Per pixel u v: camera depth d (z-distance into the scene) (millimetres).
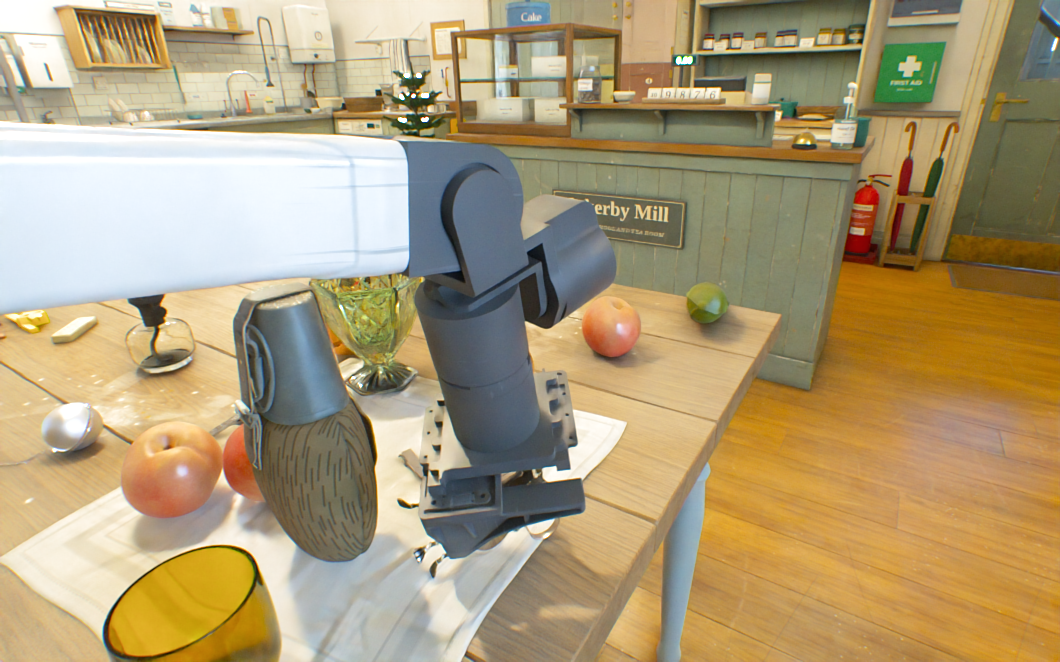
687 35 3759
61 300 171
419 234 240
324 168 210
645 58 3733
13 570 446
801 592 1349
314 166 208
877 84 3443
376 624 396
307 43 5382
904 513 1585
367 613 404
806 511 1601
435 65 5298
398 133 5060
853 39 3384
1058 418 2006
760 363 807
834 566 1419
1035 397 2138
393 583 428
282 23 5417
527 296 330
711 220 2197
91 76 4254
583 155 2377
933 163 3297
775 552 1465
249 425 378
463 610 405
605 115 2278
